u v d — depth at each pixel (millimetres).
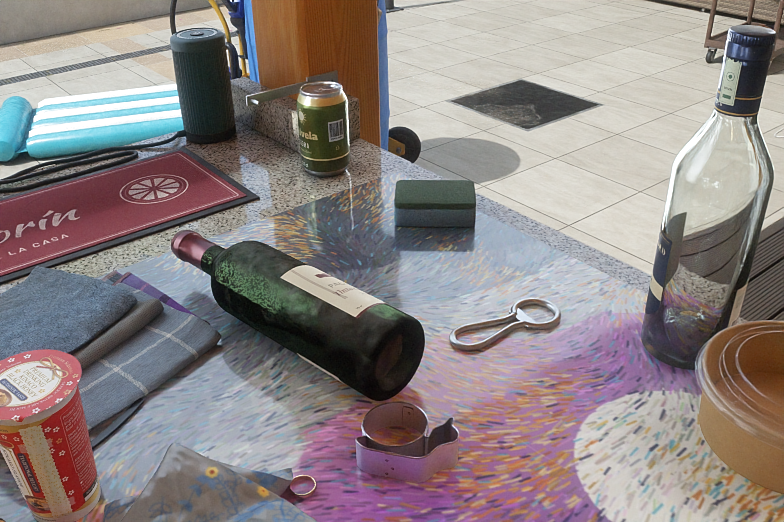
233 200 956
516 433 596
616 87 4230
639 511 527
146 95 3913
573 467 564
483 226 890
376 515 529
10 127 3471
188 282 796
